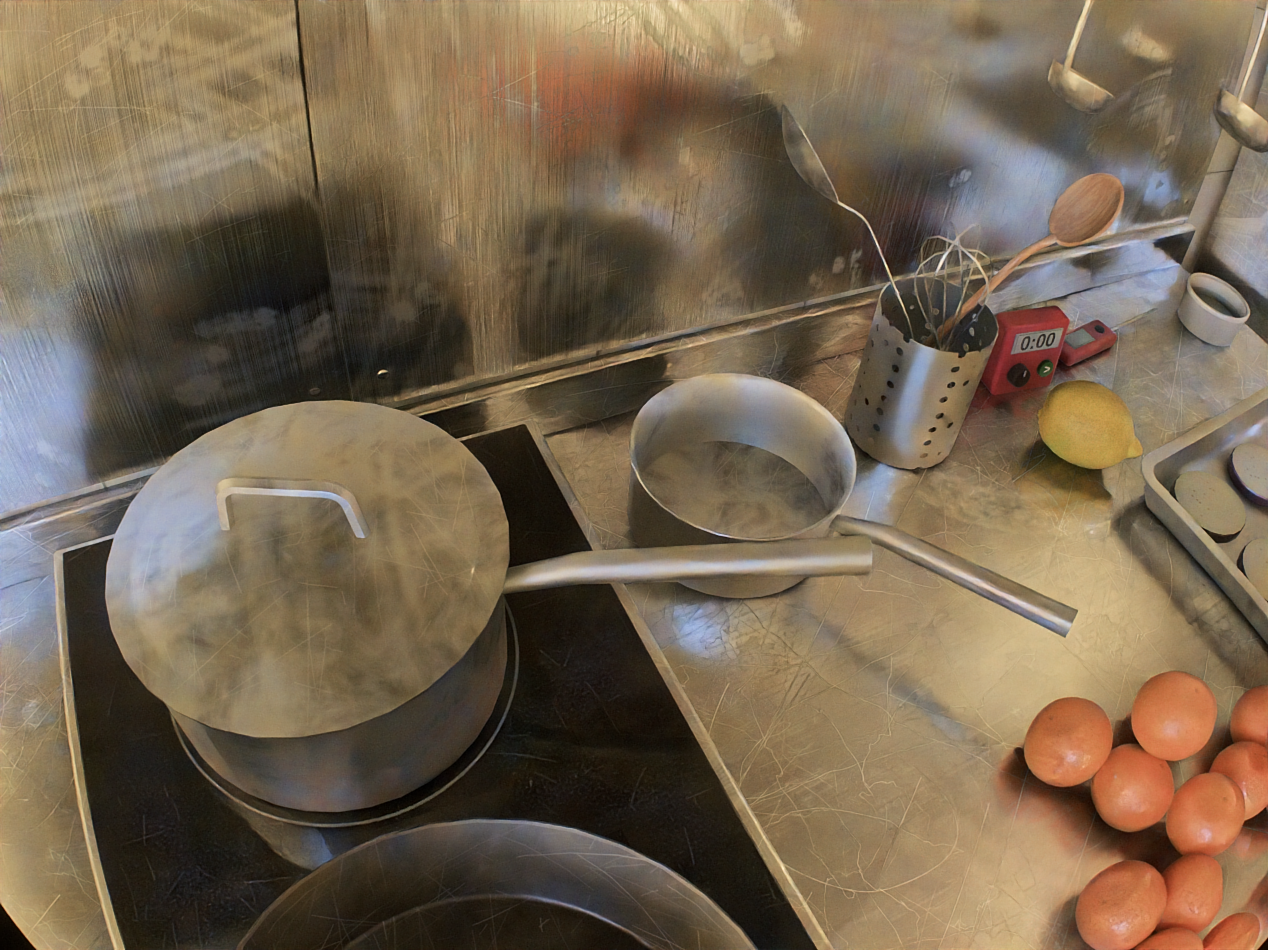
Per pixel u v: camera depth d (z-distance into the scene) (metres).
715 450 0.768
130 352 0.557
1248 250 1.012
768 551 0.446
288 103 0.500
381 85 0.520
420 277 0.629
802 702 0.612
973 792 0.567
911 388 0.715
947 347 0.716
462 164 0.583
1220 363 0.933
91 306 0.520
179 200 0.506
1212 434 0.792
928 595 0.683
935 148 0.761
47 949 0.405
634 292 0.727
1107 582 0.701
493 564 0.441
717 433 0.770
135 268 0.520
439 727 0.431
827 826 0.548
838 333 0.852
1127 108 0.837
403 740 0.414
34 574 0.614
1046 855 0.533
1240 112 0.796
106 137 0.455
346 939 0.387
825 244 0.785
